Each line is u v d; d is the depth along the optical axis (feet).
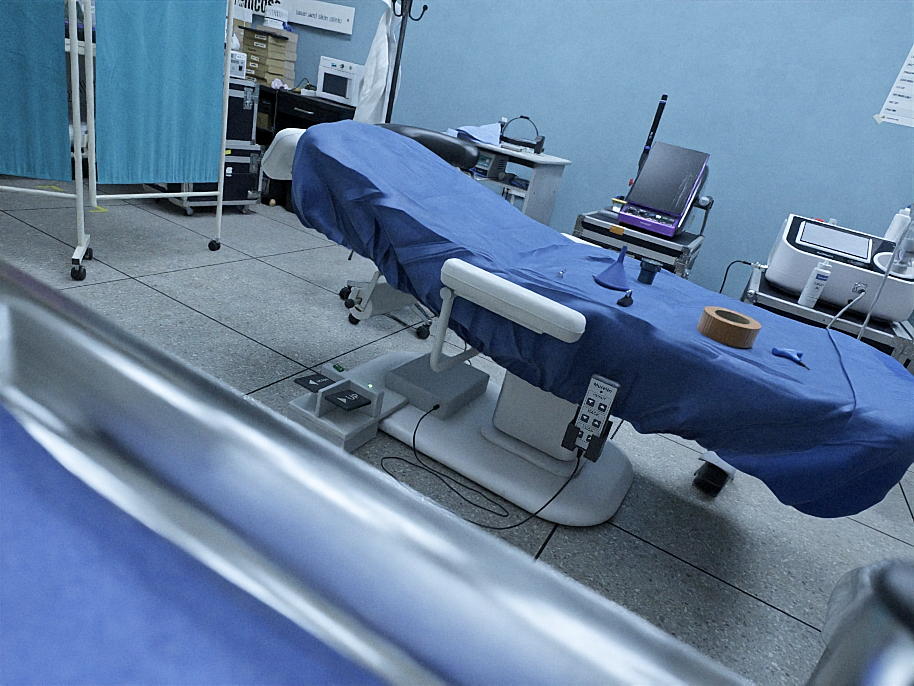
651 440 6.907
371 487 0.676
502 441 5.615
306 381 5.355
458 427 5.816
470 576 0.455
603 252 6.029
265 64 12.157
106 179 7.575
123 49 7.173
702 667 0.527
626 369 4.199
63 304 0.908
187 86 8.091
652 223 8.533
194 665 0.436
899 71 8.398
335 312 8.349
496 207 6.003
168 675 0.425
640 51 9.964
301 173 5.325
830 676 0.434
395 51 10.703
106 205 10.561
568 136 10.912
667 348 3.906
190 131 8.378
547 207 10.390
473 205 5.722
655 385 4.202
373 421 5.512
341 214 5.428
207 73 8.267
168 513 0.587
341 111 11.420
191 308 7.424
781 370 3.820
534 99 11.047
